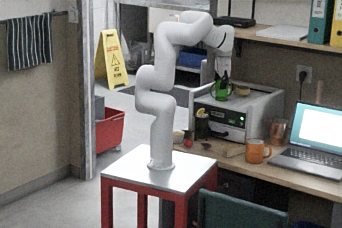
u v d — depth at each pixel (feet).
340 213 7.702
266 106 9.137
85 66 12.503
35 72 12.023
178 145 8.999
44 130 12.582
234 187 9.018
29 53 11.436
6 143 11.776
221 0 10.097
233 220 6.784
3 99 11.479
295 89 9.695
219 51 8.813
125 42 22.874
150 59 21.545
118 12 21.817
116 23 22.193
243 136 8.965
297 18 9.365
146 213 9.016
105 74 21.576
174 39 7.496
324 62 9.283
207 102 9.216
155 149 7.774
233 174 8.972
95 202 12.328
